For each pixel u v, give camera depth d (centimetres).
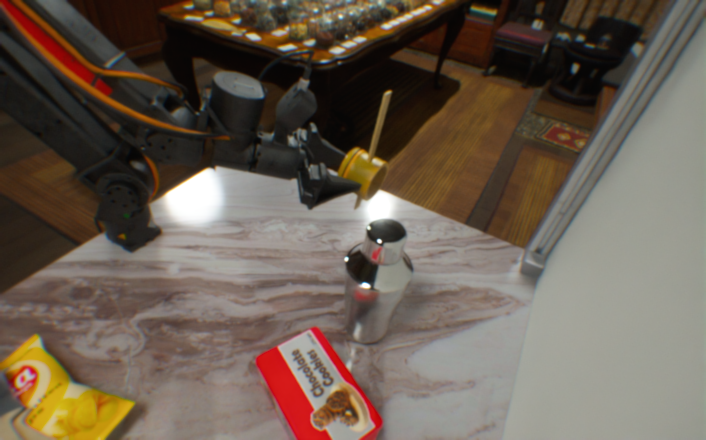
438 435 40.7
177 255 55.1
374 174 53.4
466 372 46.4
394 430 40.6
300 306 50.9
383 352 47.2
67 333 44.7
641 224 29.9
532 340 46.3
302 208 65.8
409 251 60.9
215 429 38.8
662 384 19.0
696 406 16.2
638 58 42.3
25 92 39.1
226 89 42.0
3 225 170.3
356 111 290.0
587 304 33.7
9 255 158.6
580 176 50.4
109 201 47.9
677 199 25.9
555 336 38.5
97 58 38.3
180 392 41.1
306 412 36.3
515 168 253.6
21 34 28.1
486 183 236.5
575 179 50.9
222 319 48.2
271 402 40.6
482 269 59.6
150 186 49.5
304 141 55.6
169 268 53.3
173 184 203.3
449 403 43.4
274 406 39.8
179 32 176.2
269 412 40.6
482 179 239.3
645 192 32.0
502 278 58.7
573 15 356.7
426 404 43.0
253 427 39.3
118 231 52.3
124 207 48.9
